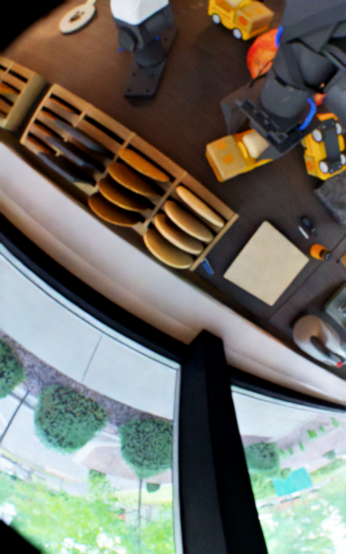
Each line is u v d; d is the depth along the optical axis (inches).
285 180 13.89
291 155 13.01
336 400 30.58
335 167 11.69
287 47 2.86
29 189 8.25
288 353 20.21
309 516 516.59
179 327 16.02
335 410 28.65
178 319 15.65
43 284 9.87
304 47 2.60
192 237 12.81
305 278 18.33
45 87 5.53
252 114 6.60
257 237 15.14
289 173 13.68
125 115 9.32
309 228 15.48
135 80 7.83
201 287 17.86
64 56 4.55
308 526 437.03
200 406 10.00
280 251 16.06
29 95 4.85
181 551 3.10
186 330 16.29
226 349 18.13
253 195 14.06
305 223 15.20
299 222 15.70
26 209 8.78
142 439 73.33
